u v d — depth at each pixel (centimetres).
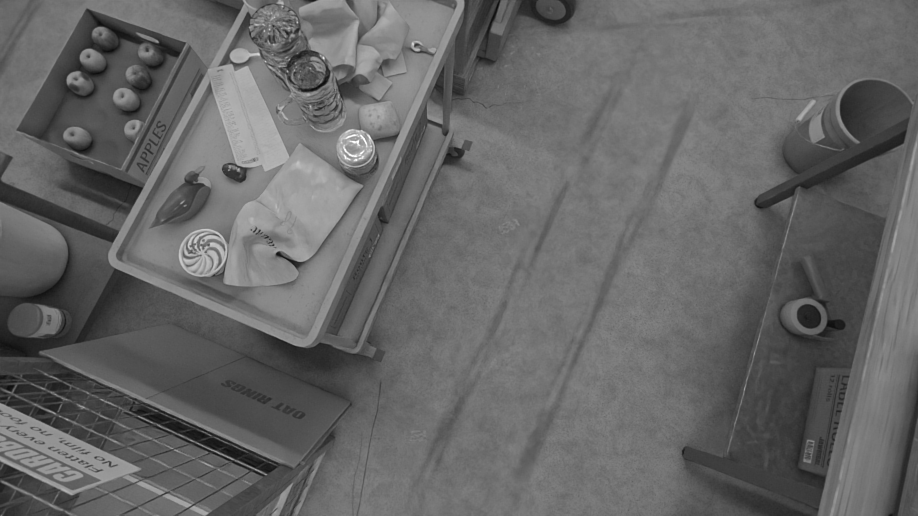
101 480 82.1
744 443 154.8
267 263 104.0
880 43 208.9
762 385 158.3
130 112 189.3
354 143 103.8
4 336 161.4
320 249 109.0
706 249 191.8
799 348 160.5
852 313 162.6
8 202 121.0
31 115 180.5
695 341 184.8
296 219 109.1
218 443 171.8
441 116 203.9
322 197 108.6
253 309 106.4
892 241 117.9
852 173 197.5
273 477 113.6
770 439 155.0
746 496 173.9
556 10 202.7
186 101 194.2
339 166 112.8
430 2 121.2
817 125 179.0
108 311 188.8
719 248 191.8
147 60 187.6
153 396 130.8
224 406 140.5
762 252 191.3
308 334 105.2
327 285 107.3
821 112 178.8
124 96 183.4
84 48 191.9
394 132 112.0
